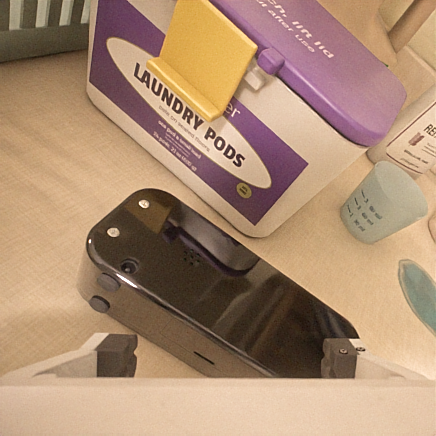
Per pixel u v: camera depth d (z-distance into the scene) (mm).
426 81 483
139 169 243
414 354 292
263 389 84
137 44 199
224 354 165
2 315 157
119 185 227
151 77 209
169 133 229
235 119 199
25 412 69
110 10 194
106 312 177
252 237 265
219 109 183
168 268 167
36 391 76
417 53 487
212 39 164
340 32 242
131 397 76
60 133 224
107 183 223
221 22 158
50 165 209
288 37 183
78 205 204
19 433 64
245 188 227
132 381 83
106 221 163
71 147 223
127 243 162
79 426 67
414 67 481
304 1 235
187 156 234
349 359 127
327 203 344
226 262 187
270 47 167
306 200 226
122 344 120
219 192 241
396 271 345
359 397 84
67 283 178
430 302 346
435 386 92
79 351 113
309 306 202
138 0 184
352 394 85
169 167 250
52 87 241
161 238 173
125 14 191
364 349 131
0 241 172
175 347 177
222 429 69
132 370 129
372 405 81
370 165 443
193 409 74
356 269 312
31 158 205
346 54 222
